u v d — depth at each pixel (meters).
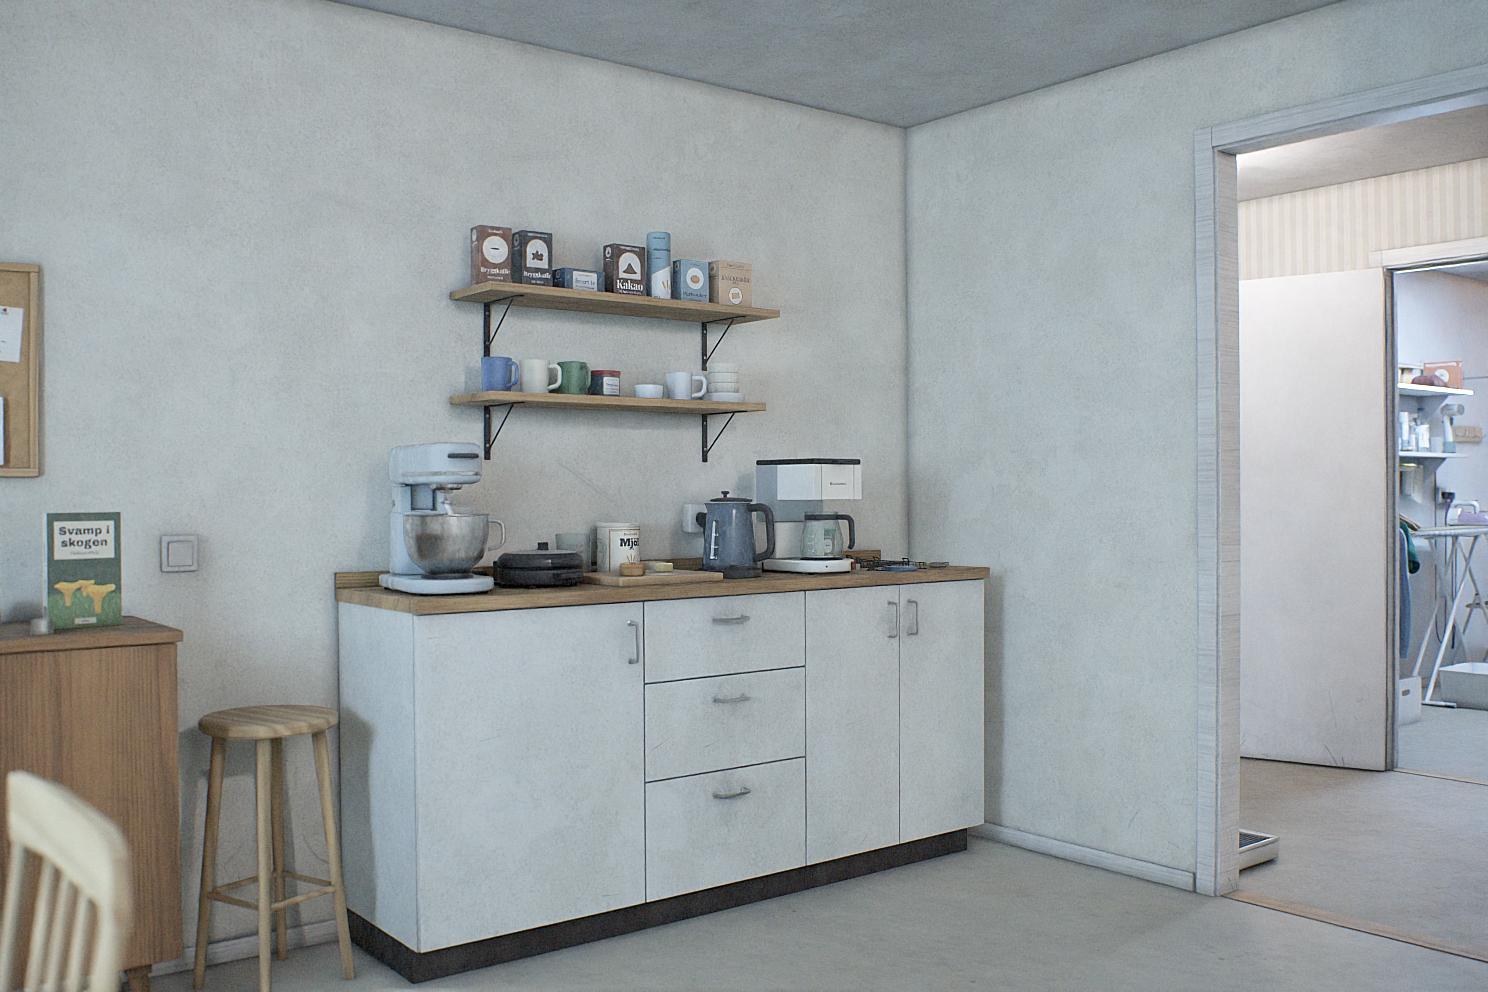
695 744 3.478
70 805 1.247
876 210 4.542
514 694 3.153
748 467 4.200
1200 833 3.710
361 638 3.251
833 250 4.421
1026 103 4.201
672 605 3.433
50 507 2.966
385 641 3.136
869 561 4.161
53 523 2.735
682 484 4.044
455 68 3.580
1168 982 3.036
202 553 3.175
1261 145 3.611
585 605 3.274
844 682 3.800
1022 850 4.193
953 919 3.520
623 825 3.341
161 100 3.111
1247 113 3.591
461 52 3.591
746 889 3.664
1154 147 3.828
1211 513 3.681
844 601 3.799
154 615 3.106
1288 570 5.464
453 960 3.123
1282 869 3.930
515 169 3.694
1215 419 3.672
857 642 3.830
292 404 3.311
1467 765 5.347
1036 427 4.184
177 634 2.718
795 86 4.131
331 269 3.371
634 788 3.361
